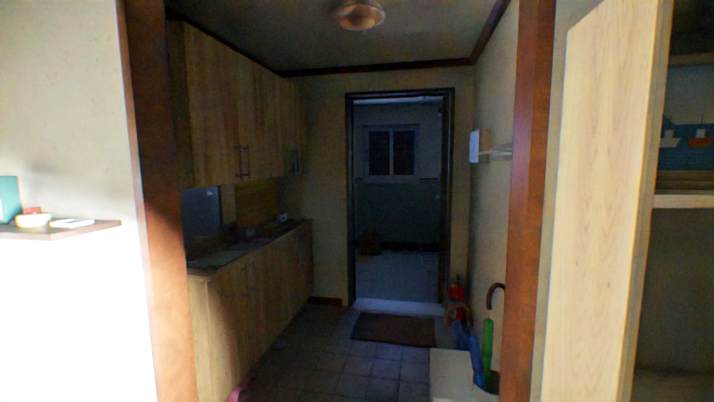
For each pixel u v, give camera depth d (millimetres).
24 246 980
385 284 3599
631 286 419
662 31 376
